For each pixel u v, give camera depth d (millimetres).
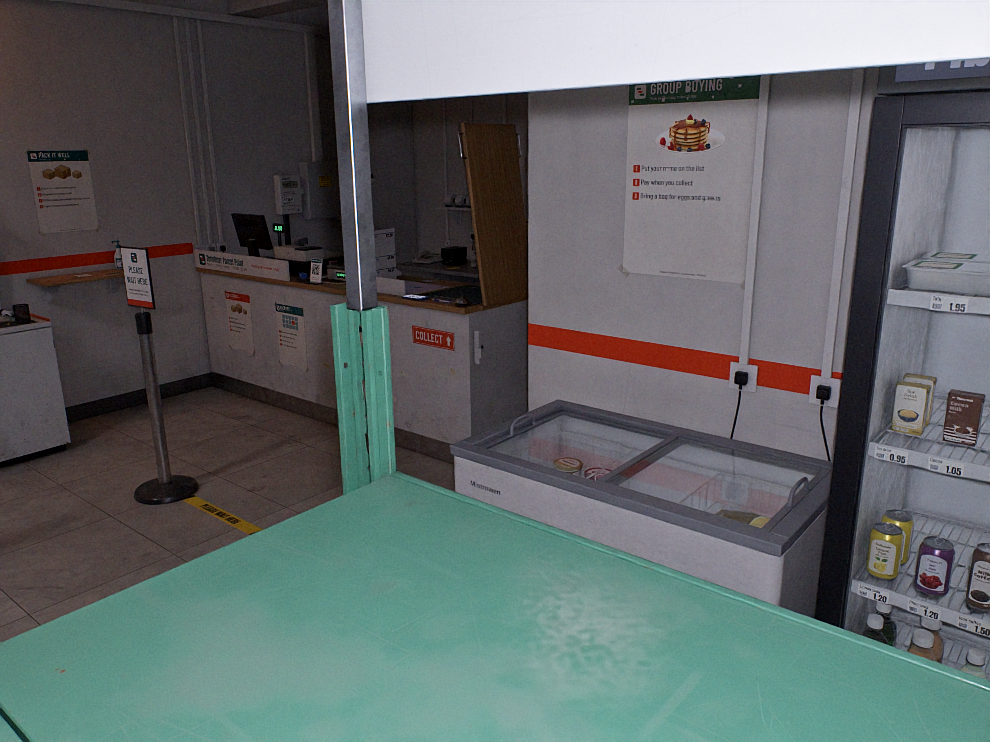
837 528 1616
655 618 599
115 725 494
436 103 6876
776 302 2246
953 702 504
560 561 683
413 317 4358
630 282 2541
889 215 1427
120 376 5398
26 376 4423
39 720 500
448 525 752
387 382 850
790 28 510
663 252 2440
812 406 2244
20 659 561
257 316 5360
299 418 5205
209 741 480
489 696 516
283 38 5946
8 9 4534
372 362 828
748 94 2170
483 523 755
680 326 2459
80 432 5000
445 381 4303
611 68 599
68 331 5084
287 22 5950
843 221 2068
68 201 4953
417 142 7122
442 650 564
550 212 2684
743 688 520
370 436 850
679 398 2517
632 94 2394
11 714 505
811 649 559
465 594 635
